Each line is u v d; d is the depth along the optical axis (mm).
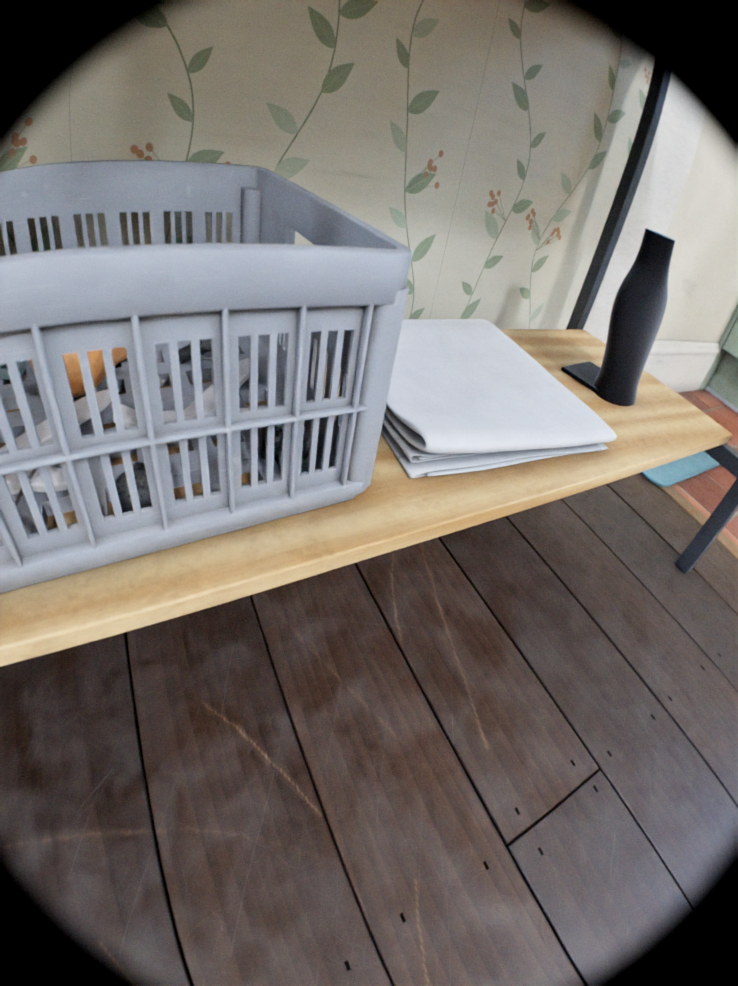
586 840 389
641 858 379
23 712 377
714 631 617
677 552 741
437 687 485
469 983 297
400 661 500
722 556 757
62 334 177
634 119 664
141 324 193
